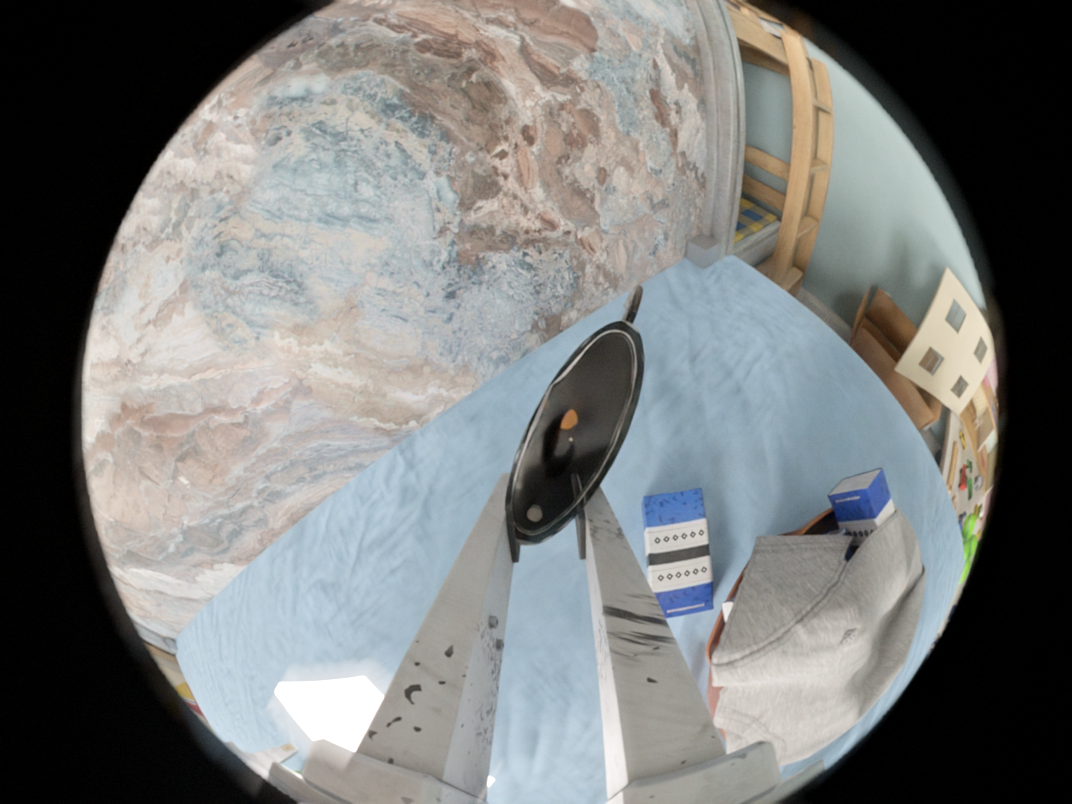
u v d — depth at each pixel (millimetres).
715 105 236
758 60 407
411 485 353
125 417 102
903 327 649
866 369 305
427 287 272
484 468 348
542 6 100
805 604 116
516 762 184
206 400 185
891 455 242
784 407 313
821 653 89
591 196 293
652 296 424
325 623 281
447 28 99
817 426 292
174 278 106
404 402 346
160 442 154
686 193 354
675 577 239
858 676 79
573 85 186
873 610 84
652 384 360
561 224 301
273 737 160
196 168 65
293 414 263
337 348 255
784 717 88
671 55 174
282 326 207
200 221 100
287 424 265
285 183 135
